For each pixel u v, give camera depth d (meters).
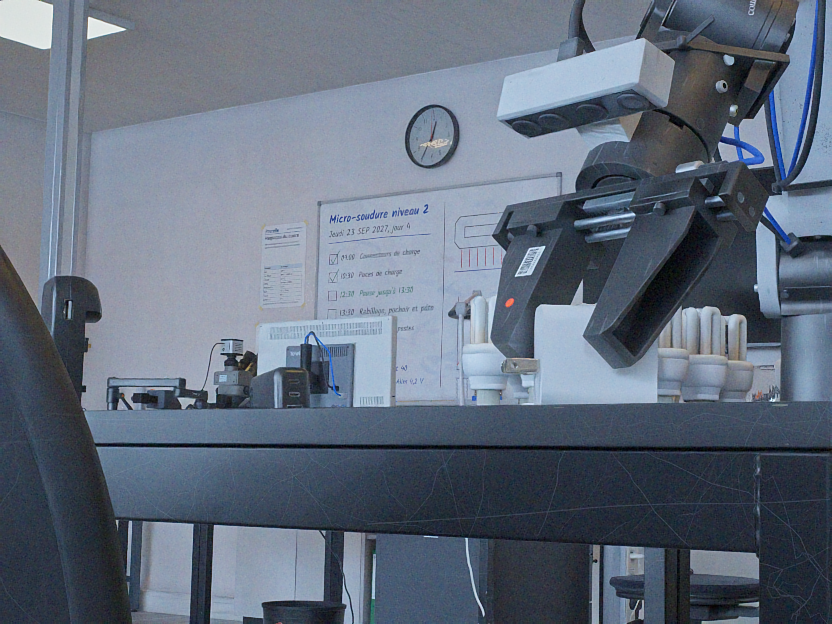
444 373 6.884
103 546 0.412
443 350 6.900
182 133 8.115
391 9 6.196
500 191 6.795
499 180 6.798
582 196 0.753
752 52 0.766
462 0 6.058
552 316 0.699
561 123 0.736
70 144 5.845
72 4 5.882
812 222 1.081
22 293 0.414
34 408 0.407
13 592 0.422
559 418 0.635
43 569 0.418
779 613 0.569
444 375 6.883
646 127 0.735
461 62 6.954
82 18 5.921
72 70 5.869
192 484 0.767
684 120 0.739
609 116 0.721
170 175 8.140
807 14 1.046
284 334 4.787
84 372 8.405
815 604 0.561
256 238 7.704
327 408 0.713
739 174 0.683
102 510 0.412
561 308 0.702
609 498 0.620
